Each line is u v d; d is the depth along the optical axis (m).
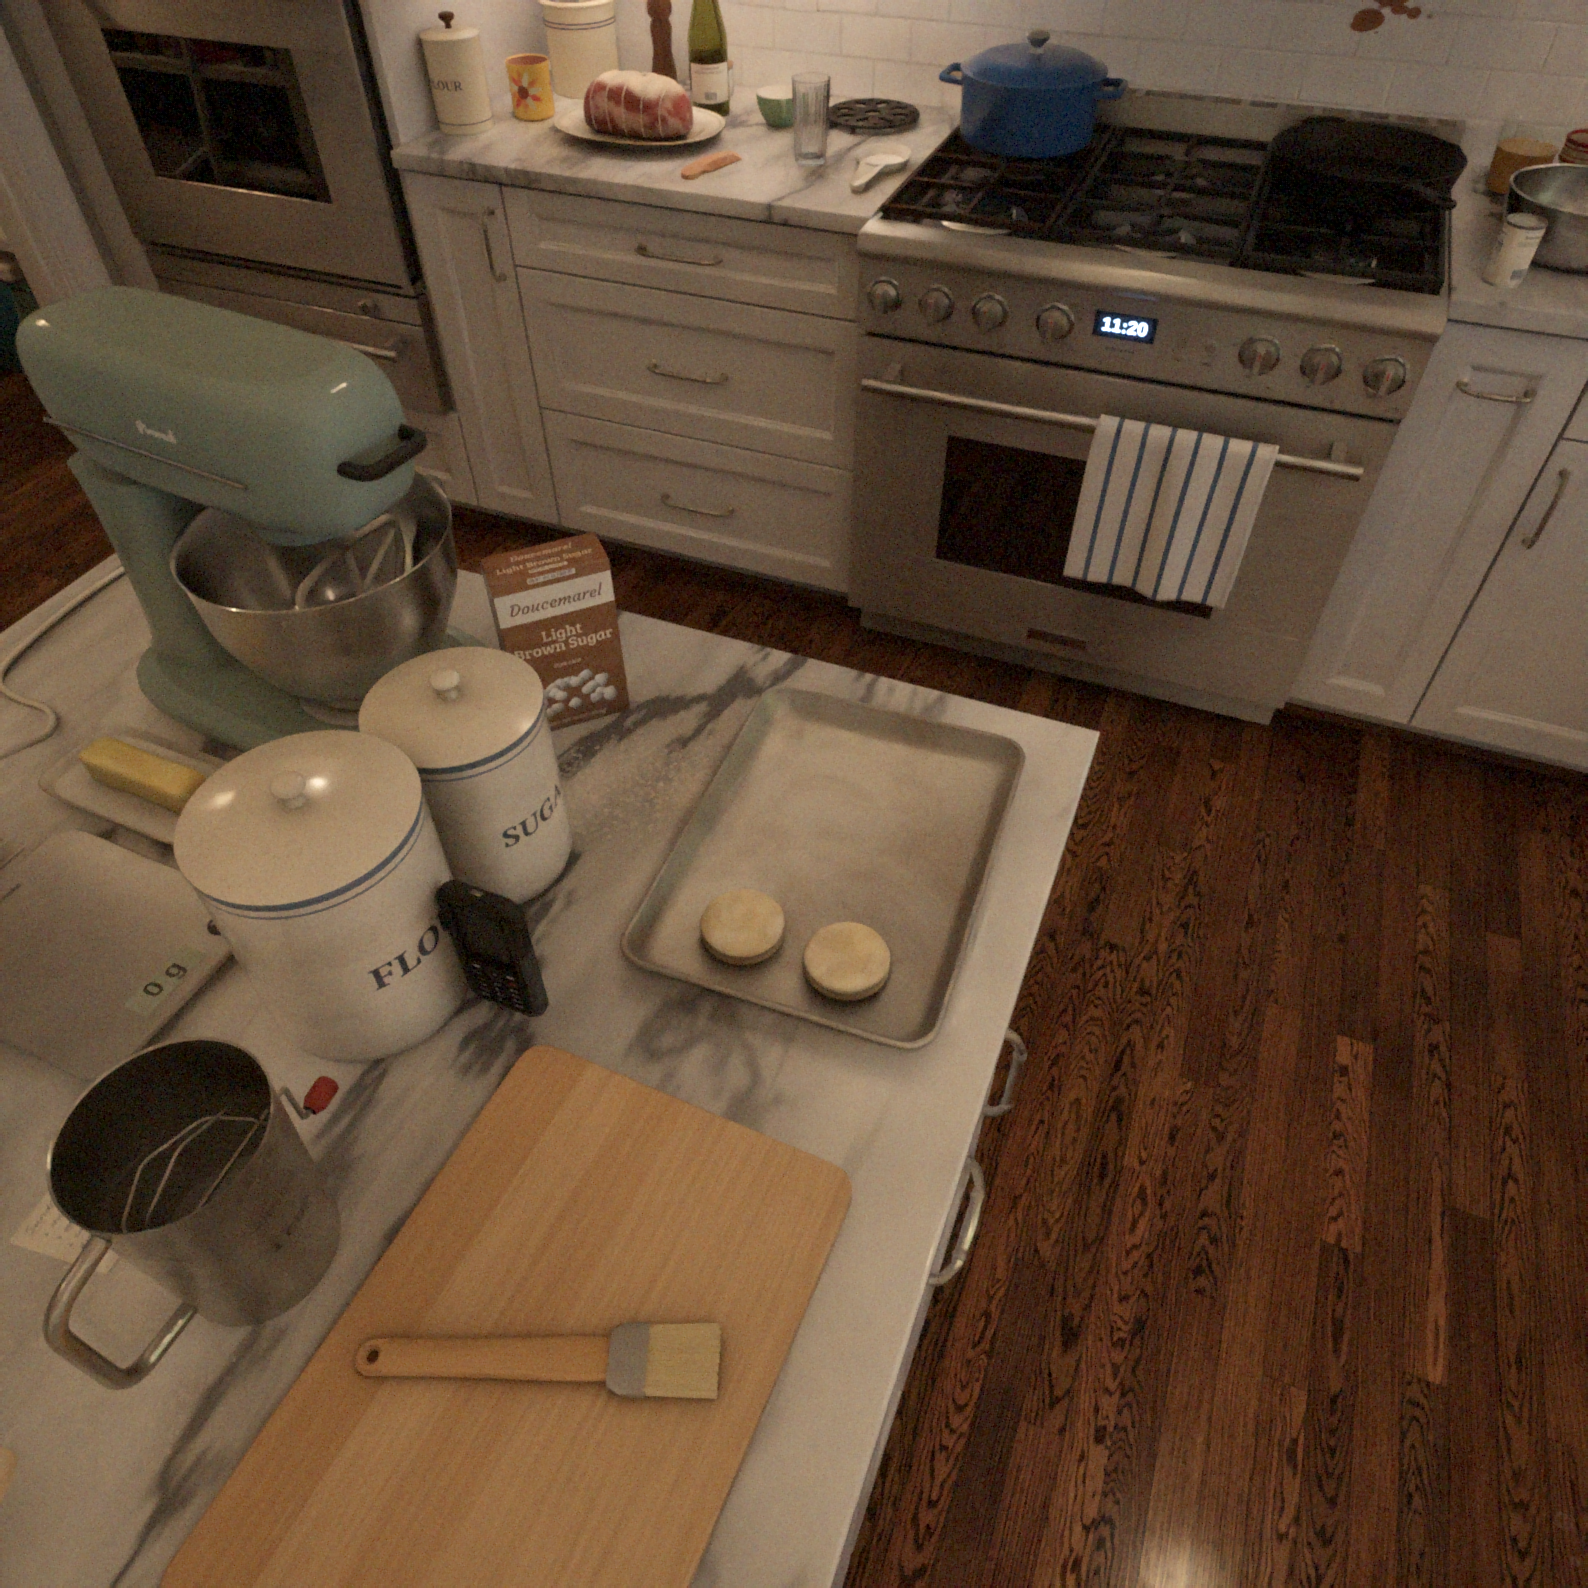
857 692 1.077
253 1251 0.625
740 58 2.447
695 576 2.760
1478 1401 1.472
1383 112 2.077
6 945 0.857
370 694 0.826
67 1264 0.707
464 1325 0.664
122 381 0.815
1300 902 2.044
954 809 0.968
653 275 2.181
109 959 0.847
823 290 2.073
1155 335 1.825
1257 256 1.753
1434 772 2.270
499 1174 0.729
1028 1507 1.395
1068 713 2.402
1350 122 2.020
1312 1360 1.509
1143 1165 1.701
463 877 0.859
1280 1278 1.583
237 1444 0.636
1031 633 2.312
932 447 2.115
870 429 2.140
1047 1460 1.430
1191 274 1.751
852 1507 0.613
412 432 0.828
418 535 1.030
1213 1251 1.610
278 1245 0.641
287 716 1.007
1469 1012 1.881
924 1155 0.752
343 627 0.875
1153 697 2.435
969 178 2.146
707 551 2.601
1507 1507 1.390
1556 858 2.110
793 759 1.013
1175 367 1.847
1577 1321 1.540
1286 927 2.006
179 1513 0.613
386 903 0.710
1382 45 2.018
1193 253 1.785
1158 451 1.873
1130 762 2.298
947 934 0.876
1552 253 1.709
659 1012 0.831
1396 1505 1.392
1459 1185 1.674
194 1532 0.593
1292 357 1.768
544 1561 0.583
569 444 2.547
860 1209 0.727
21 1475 0.627
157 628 1.054
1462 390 1.753
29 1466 0.630
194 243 2.527
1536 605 1.965
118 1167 0.649
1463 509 1.904
